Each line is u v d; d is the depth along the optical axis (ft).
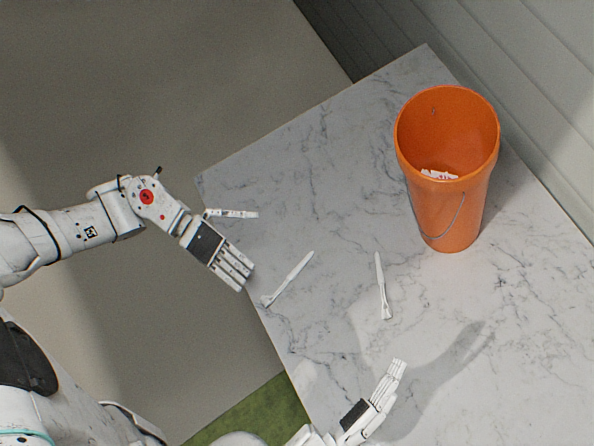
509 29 4.469
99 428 2.771
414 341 4.244
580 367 4.146
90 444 2.646
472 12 4.827
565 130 4.436
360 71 8.178
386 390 2.896
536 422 3.971
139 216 3.928
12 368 2.230
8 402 2.138
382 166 4.956
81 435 2.542
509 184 4.864
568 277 4.470
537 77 4.438
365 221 4.710
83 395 2.776
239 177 4.913
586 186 4.534
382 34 6.808
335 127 5.149
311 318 4.330
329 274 4.495
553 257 4.550
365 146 5.053
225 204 4.791
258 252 4.585
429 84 5.371
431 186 3.756
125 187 3.812
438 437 3.930
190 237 4.037
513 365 4.156
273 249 4.597
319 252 4.583
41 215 3.535
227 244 4.146
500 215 4.729
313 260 4.551
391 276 4.485
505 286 4.440
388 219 4.718
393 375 2.967
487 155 4.239
